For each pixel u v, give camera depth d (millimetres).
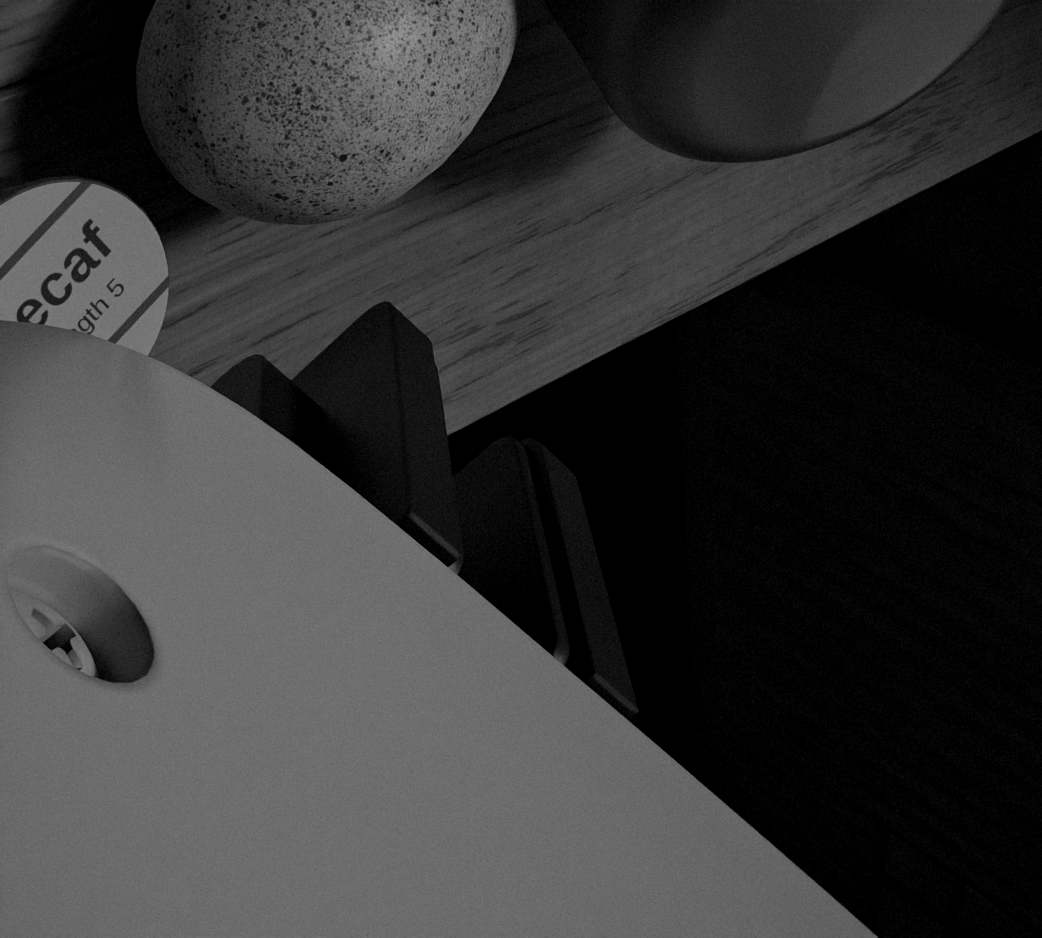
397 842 57
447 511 122
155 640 55
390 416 131
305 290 366
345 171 290
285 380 140
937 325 1383
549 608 130
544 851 64
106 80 317
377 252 374
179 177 298
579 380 1733
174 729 52
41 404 60
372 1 279
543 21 373
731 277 447
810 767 1722
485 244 391
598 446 1792
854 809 1697
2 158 311
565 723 75
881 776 1633
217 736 53
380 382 137
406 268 380
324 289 369
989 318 1381
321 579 66
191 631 57
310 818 54
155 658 54
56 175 319
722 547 1691
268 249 356
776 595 1641
